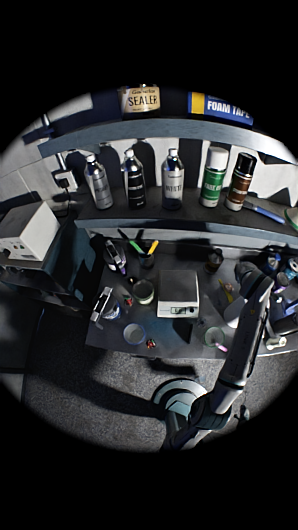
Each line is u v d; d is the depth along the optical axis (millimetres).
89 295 960
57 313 1718
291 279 762
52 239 617
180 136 238
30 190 610
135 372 1347
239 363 255
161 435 964
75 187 560
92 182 418
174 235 822
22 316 1361
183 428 300
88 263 926
